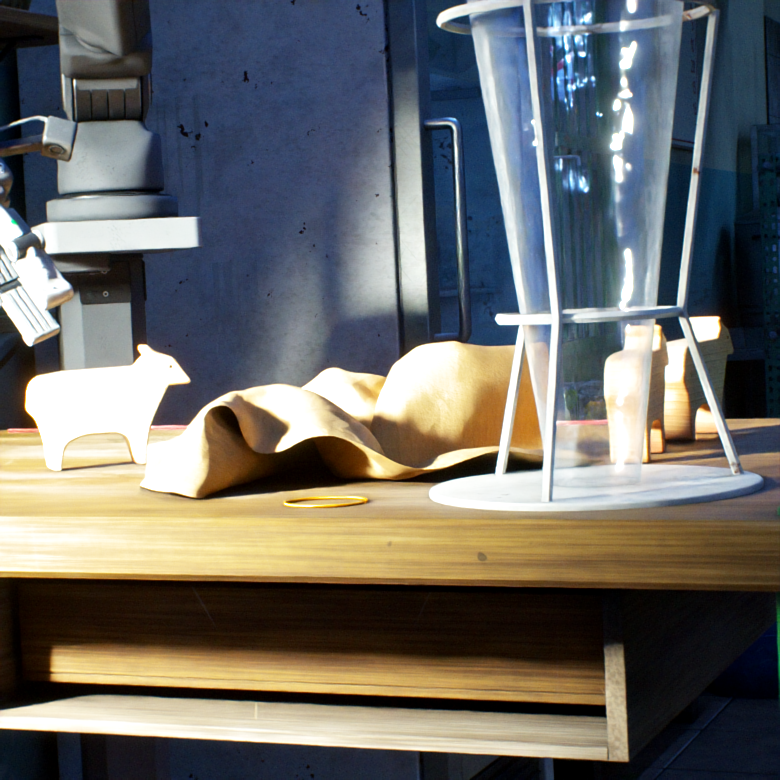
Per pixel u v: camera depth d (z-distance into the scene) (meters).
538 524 0.986
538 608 1.142
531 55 1.021
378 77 2.511
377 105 2.514
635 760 3.614
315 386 1.303
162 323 2.659
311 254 2.566
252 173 2.590
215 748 2.677
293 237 2.574
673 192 6.377
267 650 1.212
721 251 7.026
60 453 1.364
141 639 1.246
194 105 2.615
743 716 3.920
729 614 1.324
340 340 2.559
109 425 1.374
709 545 0.952
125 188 1.908
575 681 1.136
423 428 1.241
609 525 0.972
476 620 1.157
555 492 1.068
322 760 2.616
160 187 1.943
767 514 0.965
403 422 1.236
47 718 1.225
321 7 2.534
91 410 1.370
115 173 1.906
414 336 2.519
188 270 2.637
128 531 1.076
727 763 3.559
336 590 1.191
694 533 0.954
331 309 2.561
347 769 2.602
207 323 2.632
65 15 1.825
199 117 2.613
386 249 2.524
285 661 1.208
